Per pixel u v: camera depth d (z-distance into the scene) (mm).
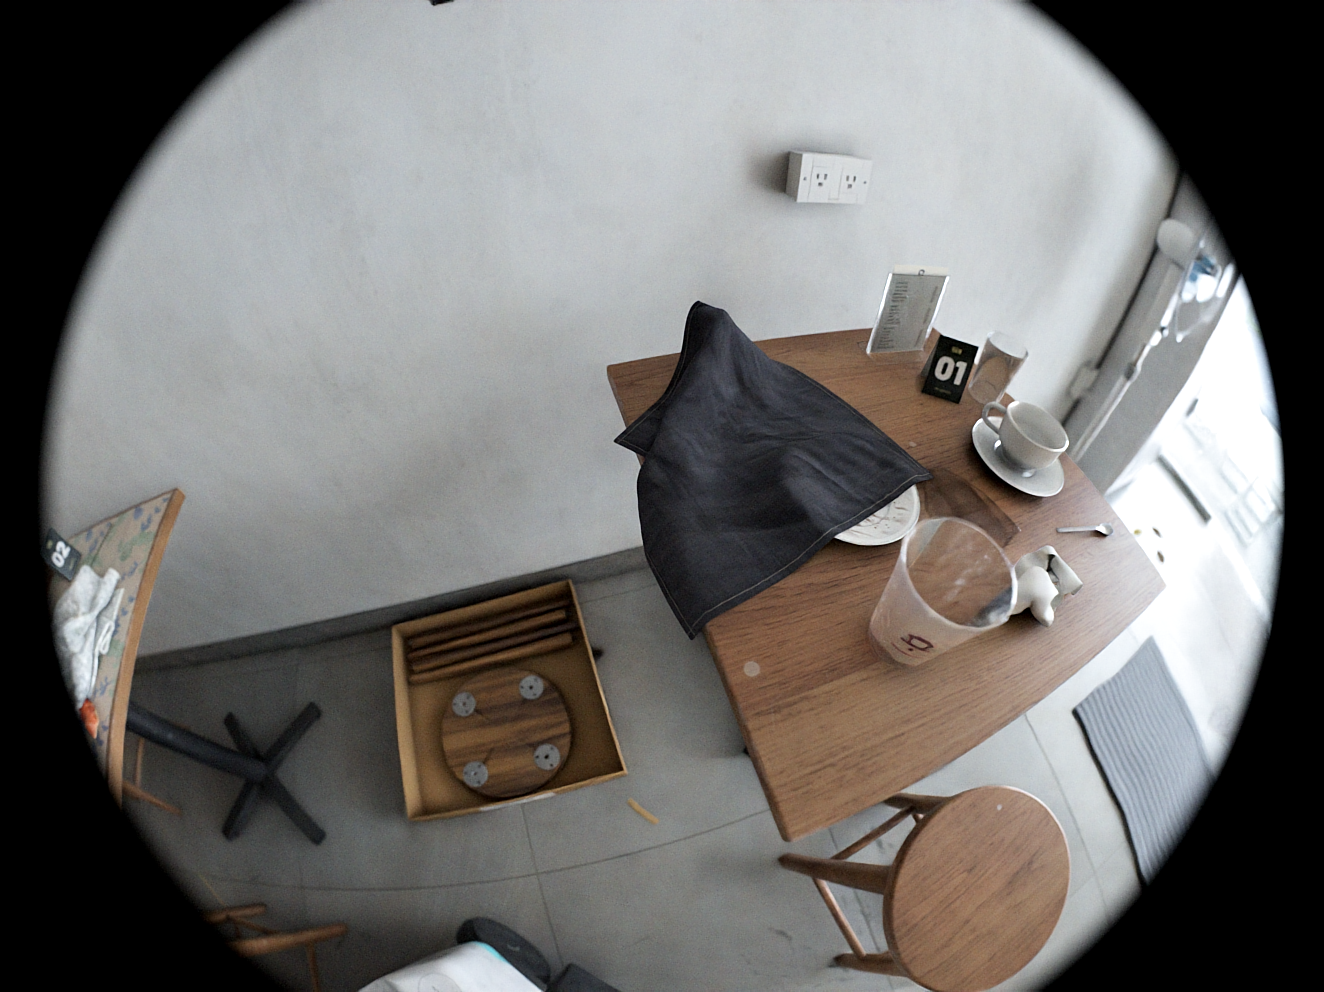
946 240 693
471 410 709
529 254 553
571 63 382
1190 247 501
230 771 661
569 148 463
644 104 442
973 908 359
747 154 520
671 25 368
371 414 649
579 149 467
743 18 372
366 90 328
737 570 427
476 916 675
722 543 446
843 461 498
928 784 831
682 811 837
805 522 440
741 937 661
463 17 303
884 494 472
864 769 308
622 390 603
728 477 500
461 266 535
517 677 998
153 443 503
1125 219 704
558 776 879
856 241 662
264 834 705
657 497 482
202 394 498
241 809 698
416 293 540
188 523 642
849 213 620
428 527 874
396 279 515
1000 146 548
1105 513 459
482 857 760
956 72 440
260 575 811
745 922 682
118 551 426
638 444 535
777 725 336
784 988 579
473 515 889
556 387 728
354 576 912
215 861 614
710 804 845
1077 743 823
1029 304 871
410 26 290
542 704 959
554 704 960
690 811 836
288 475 668
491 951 479
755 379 562
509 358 662
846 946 625
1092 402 1235
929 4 350
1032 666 347
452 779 861
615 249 583
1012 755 840
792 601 406
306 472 679
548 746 897
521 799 792
